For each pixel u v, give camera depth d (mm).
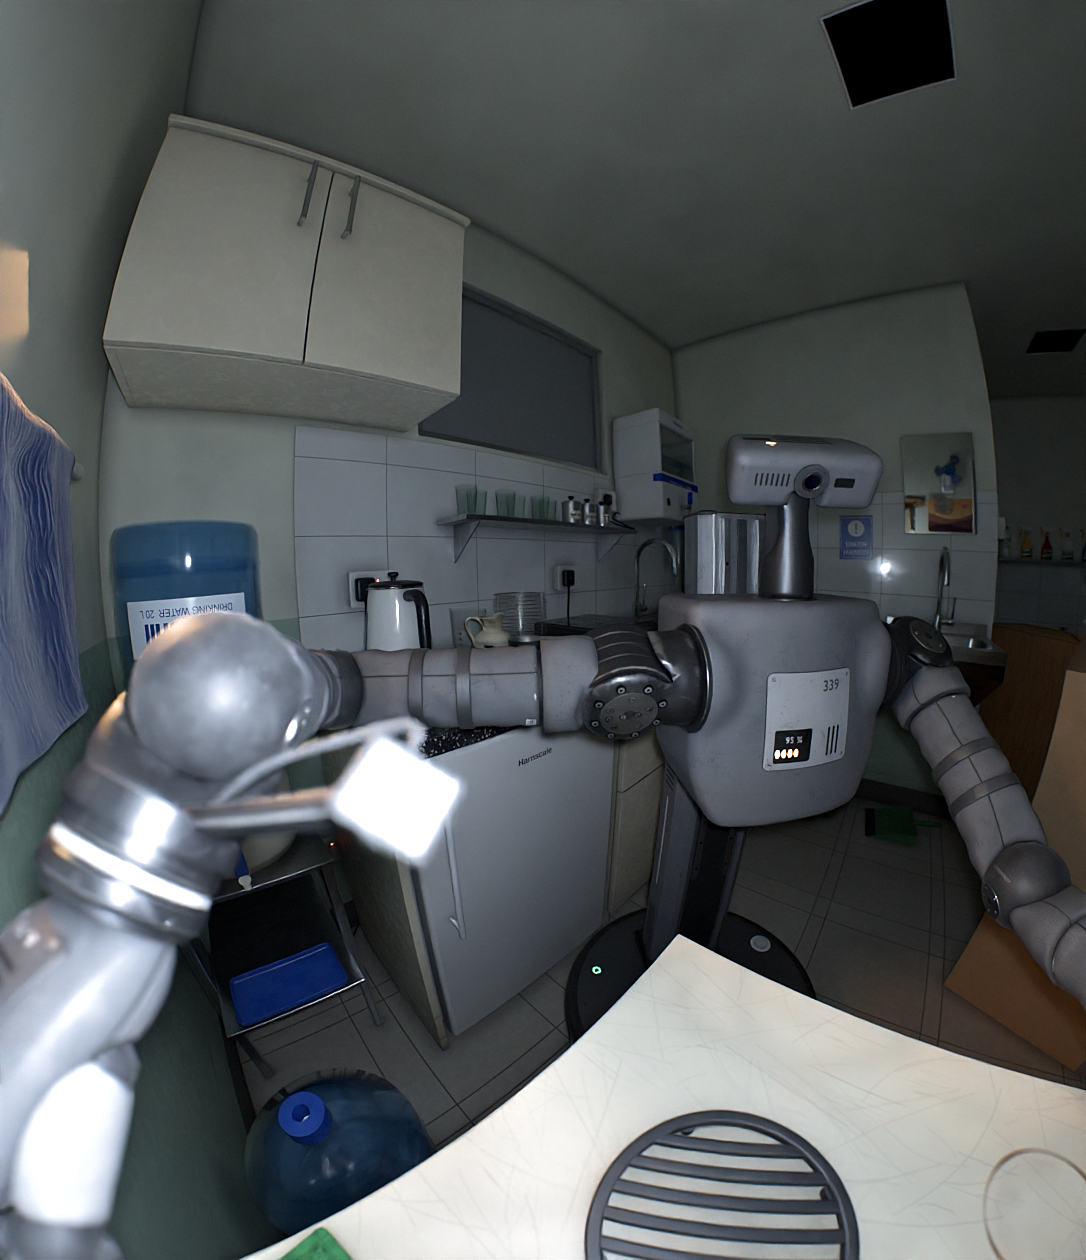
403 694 394
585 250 1255
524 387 1390
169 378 533
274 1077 510
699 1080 171
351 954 632
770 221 961
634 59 475
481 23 391
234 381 610
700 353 1914
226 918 654
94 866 66
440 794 86
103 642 585
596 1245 73
